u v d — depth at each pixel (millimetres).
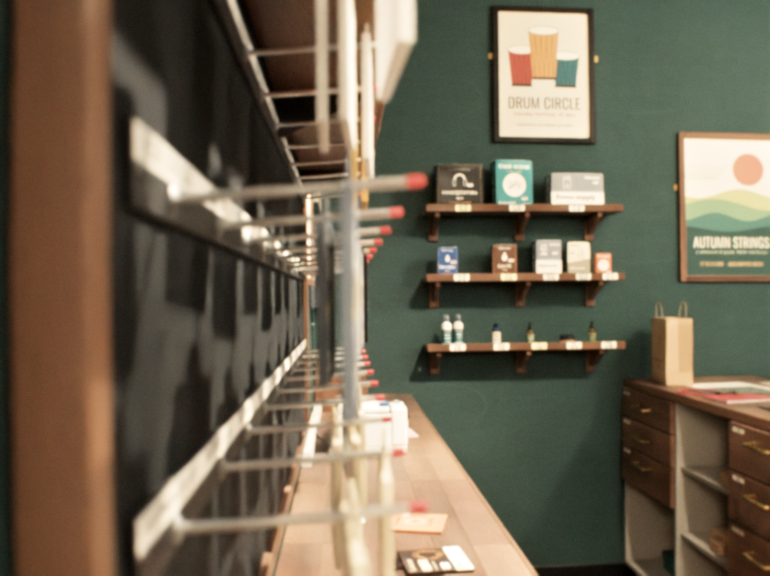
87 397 246
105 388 263
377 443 2052
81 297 246
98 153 257
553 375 3398
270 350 945
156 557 341
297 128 1021
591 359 3356
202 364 489
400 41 336
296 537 1341
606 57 3429
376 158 3367
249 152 746
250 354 742
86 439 246
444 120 3385
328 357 475
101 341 260
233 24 603
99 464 255
